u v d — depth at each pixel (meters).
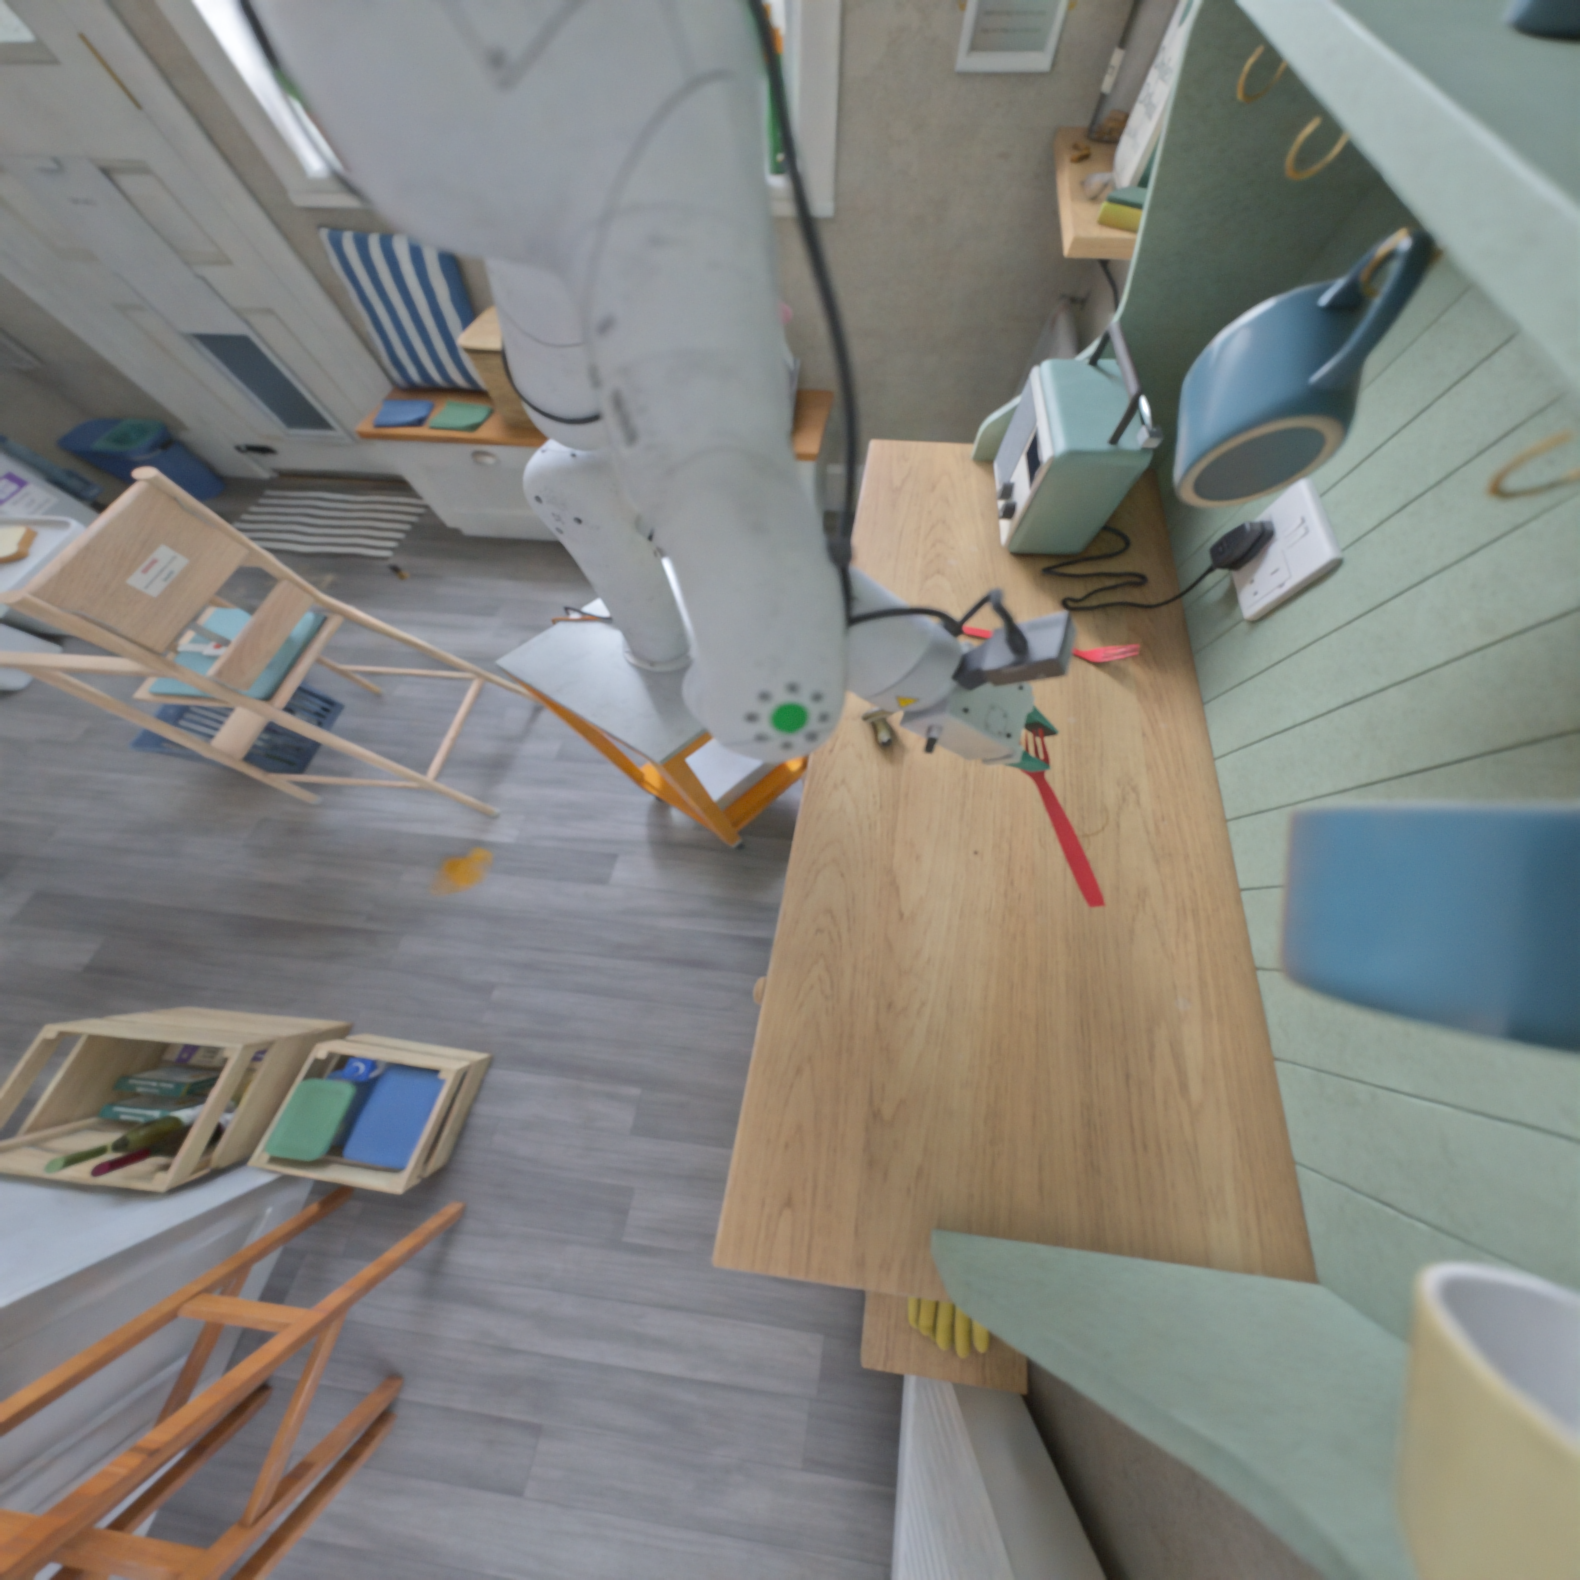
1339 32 0.228
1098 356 0.539
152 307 1.514
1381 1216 0.304
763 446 0.195
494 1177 1.064
